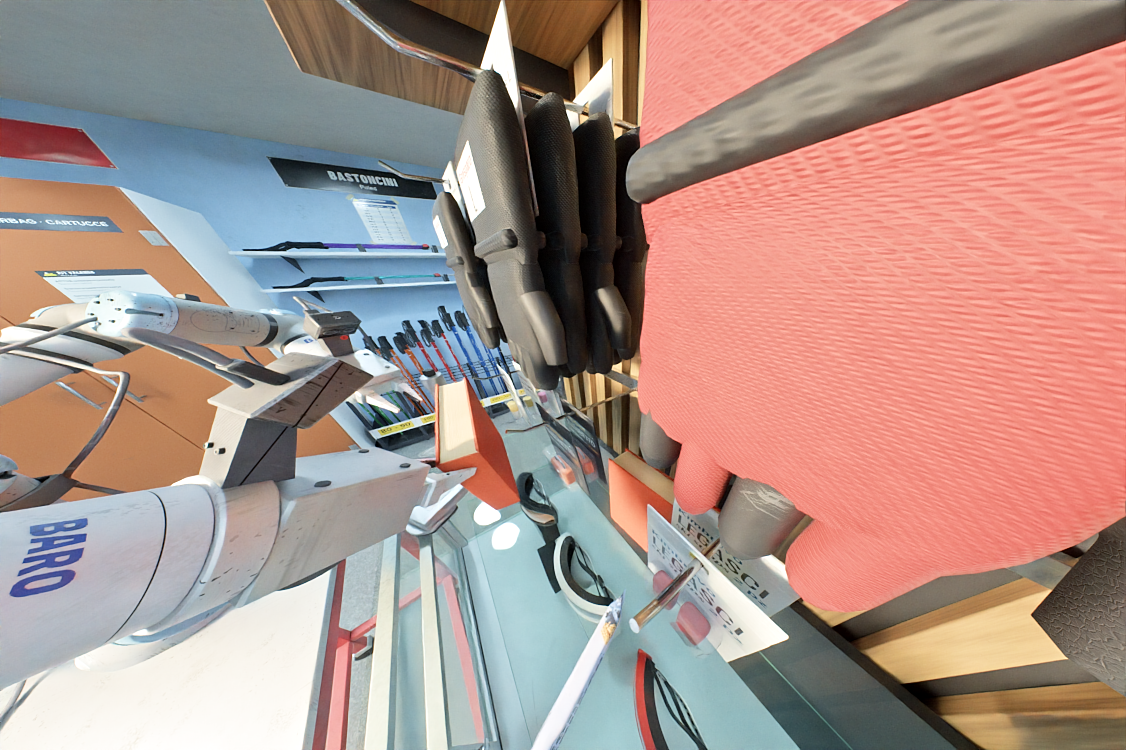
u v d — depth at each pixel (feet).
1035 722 0.591
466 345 6.838
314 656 0.953
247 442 0.340
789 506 0.227
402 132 3.756
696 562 0.494
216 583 0.294
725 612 0.508
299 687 0.881
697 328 0.217
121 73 2.549
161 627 0.282
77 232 2.664
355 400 1.076
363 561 3.597
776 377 0.181
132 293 0.763
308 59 0.849
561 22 0.762
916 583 0.183
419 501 0.555
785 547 0.983
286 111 3.202
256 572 0.325
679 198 0.195
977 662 0.635
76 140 3.084
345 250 4.780
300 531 0.368
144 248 2.912
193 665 0.943
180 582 0.277
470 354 7.009
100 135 3.154
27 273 2.614
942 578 0.681
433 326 5.524
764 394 0.191
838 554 0.206
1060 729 0.561
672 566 0.652
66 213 2.591
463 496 1.507
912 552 0.164
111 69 2.499
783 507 0.231
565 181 0.500
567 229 0.546
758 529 0.263
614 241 0.627
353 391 0.422
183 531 0.287
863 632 0.929
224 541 0.301
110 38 2.196
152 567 0.263
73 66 2.449
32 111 2.898
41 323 0.791
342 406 5.254
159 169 3.454
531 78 0.893
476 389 7.584
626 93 0.818
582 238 0.576
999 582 0.597
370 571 3.468
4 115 2.833
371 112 3.288
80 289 2.806
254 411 0.327
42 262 2.632
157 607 0.268
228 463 0.334
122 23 2.079
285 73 2.632
